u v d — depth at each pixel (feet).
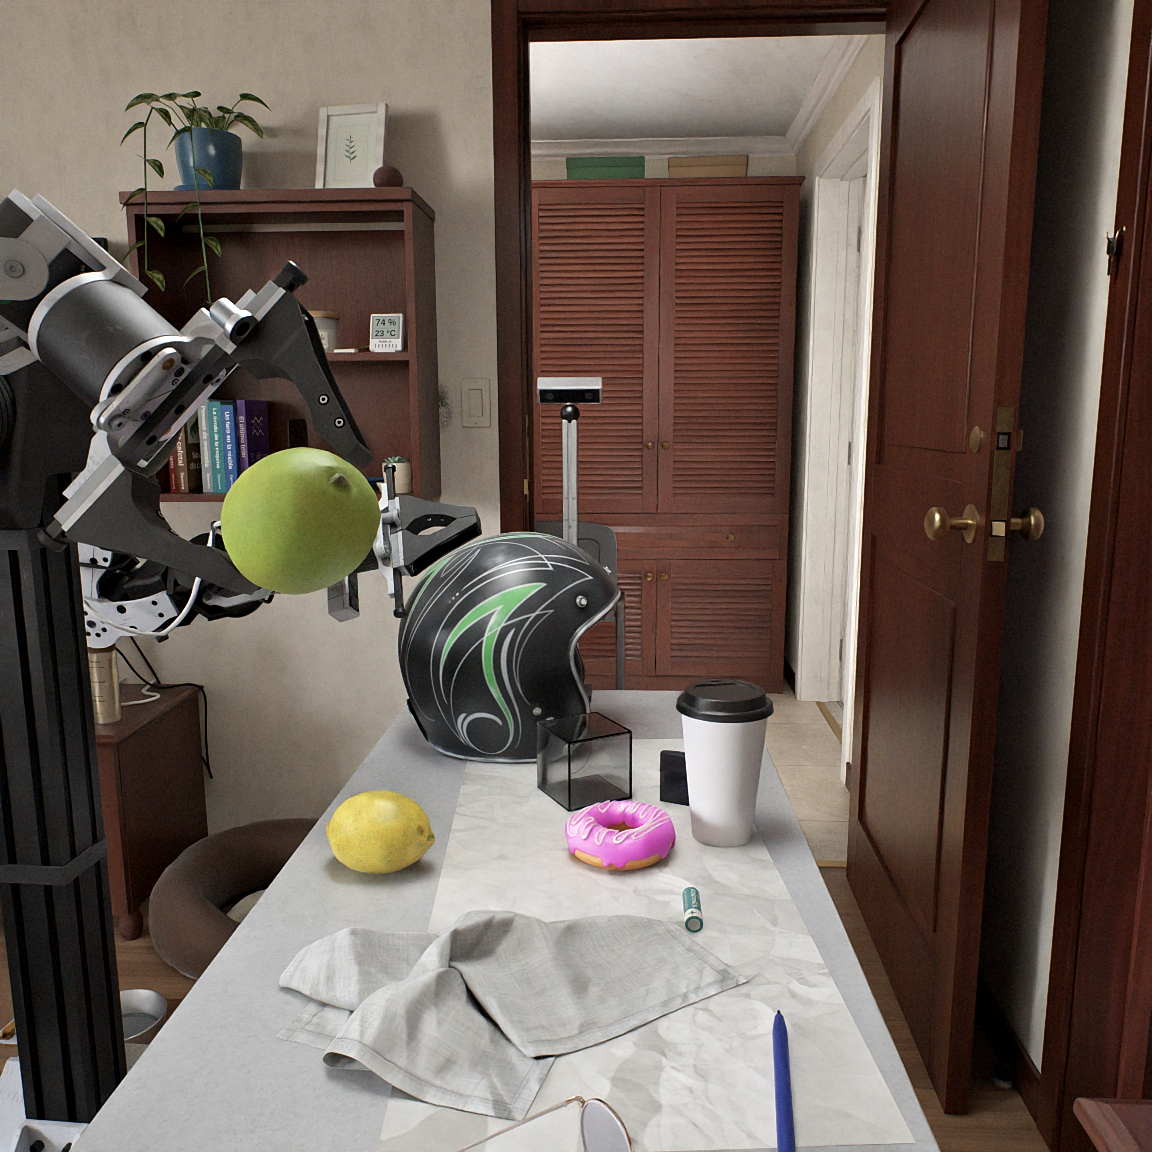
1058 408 5.098
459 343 7.458
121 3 7.164
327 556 1.381
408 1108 1.874
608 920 2.484
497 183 7.197
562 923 2.416
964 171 5.143
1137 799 4.664
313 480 1.357
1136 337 4.305
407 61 7.127
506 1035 2.080
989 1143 5.106
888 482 6.679
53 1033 2.744
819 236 11.990
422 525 3.259
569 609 3.627
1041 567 5.299
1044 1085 5.111
